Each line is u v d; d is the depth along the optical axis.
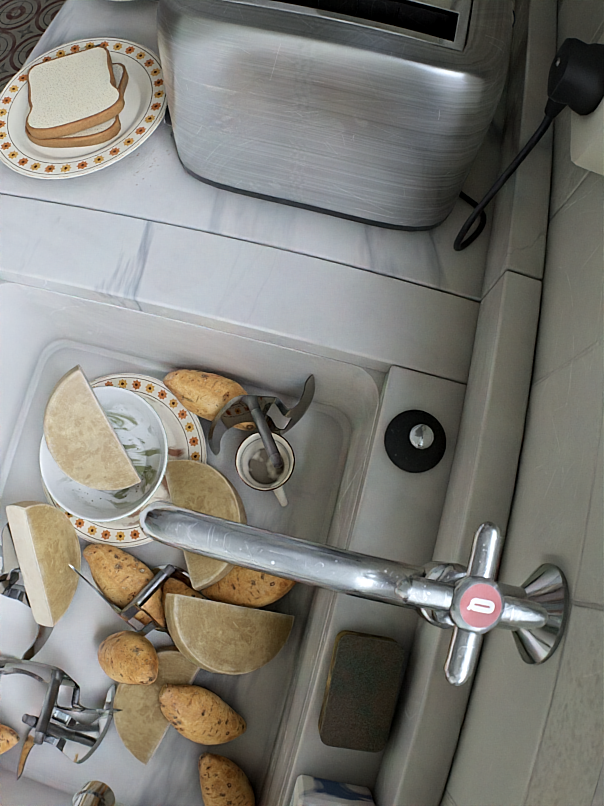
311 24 0.309
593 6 0.391
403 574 0.276
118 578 0.538
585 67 0.258
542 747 0.241
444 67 0.306
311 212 0.490
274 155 0.417
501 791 0.263
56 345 0.637
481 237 0.493
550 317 0.389
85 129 0.478
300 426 0.631
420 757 0.337
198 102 0.378
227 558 0.269
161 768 0.542
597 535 0.255
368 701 0.376
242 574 0.549
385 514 0.436
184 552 0.541
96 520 0.526
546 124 0.318
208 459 0.618
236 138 0.407
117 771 0.539
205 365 0.600
